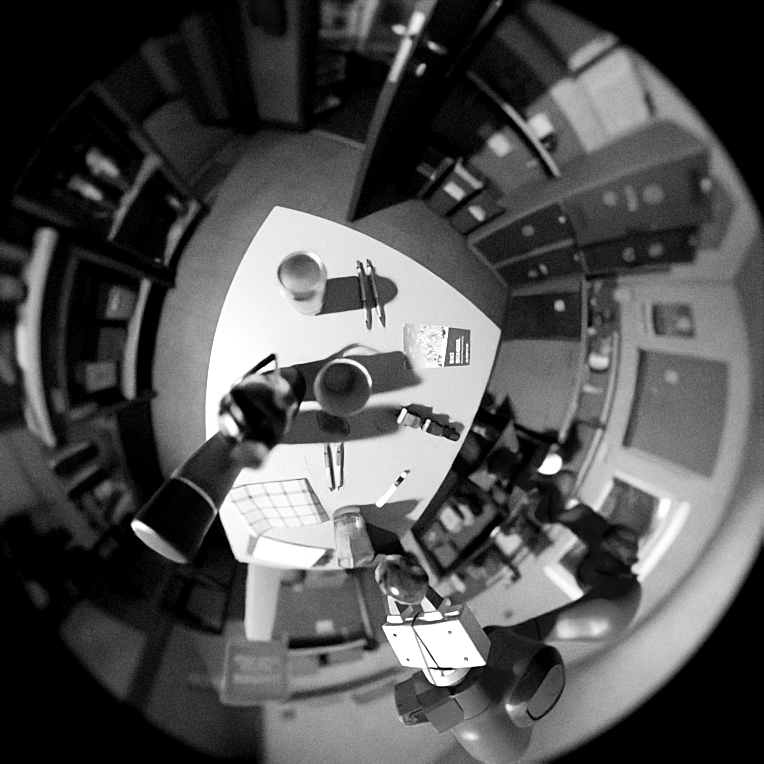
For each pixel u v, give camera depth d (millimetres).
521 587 486
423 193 808
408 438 374
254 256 192
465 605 70
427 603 83
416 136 406
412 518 470
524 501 961
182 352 601
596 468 548
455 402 403
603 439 572
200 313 612
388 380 326
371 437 340
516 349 1281
